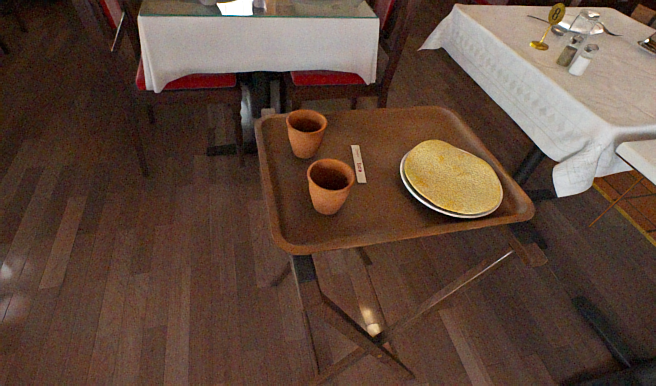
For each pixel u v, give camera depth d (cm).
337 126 73.5
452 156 66.6
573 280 140.9
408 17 129.5
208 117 191.1
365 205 58.8
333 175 56.9
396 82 239.6
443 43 139.8
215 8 108.5
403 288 130.7
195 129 182.8
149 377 102.1
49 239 129.9
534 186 178.7
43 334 107.2
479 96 237.8
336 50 119.4
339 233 54.2
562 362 117.5
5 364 100.7
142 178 155.5
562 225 161.6
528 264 55.8
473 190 61.4
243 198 153.3
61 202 142.0
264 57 115.7
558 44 114.9
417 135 74.2
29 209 138.2
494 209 58.6
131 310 115.0
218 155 170.8
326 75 142.3
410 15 129.1
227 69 114.9
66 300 115.1
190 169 162.3
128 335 109.5
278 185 59.6
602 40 121.8
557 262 146.4
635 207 175.6
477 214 57.5
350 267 134.6
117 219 139.1
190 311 116.7
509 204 62.3
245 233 140.6
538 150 142.3
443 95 233.7
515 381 111.7
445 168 64.5
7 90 189.6
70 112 182.1
